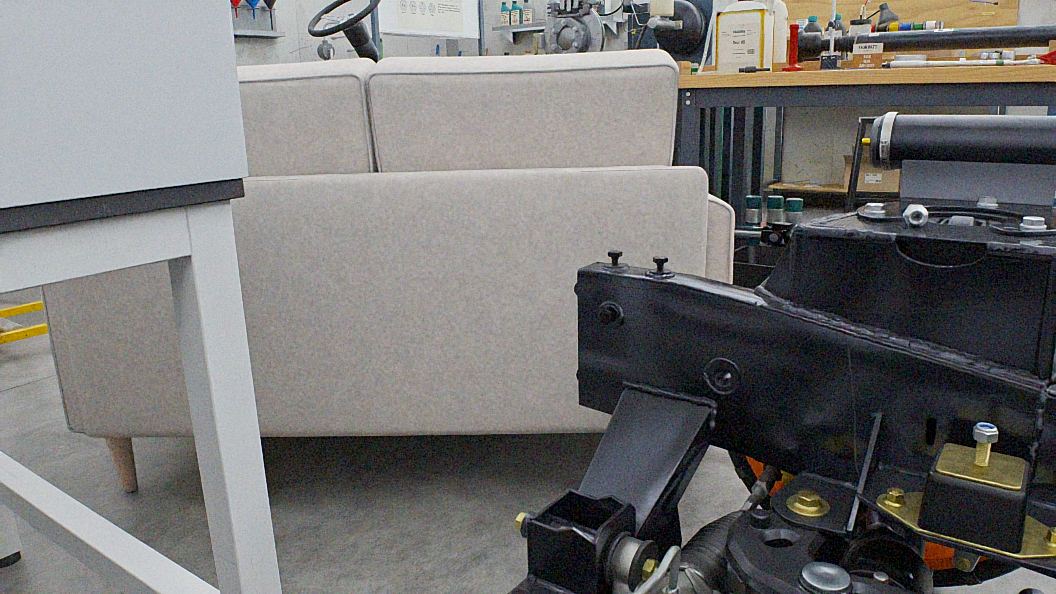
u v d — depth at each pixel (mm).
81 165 575
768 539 761
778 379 859
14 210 545
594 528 880
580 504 885
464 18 4462
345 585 1262
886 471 799
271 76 1360
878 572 693
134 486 1585
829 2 4968
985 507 646
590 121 1366
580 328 1012
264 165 1411
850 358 805
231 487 743
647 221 1324
